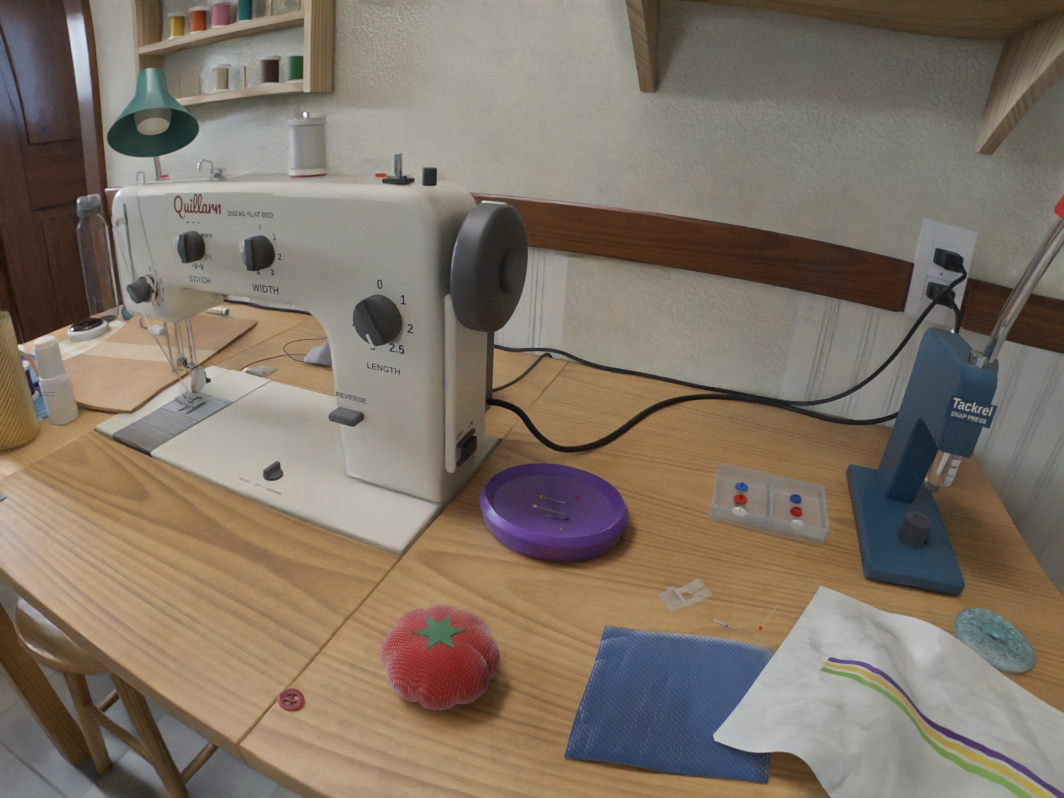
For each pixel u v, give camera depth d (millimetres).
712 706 294
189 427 544
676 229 636
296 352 734
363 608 359
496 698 303
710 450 558
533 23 607
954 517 452
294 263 415
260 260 410
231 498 452
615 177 649
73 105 1552
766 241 602
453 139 701
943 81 463
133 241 478
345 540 418
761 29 519
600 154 645
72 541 379
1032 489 573
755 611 364
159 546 390
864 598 369
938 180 505
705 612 365
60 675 1010
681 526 450
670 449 557
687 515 463
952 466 488
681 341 697
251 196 406
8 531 376
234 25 685
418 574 391
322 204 386
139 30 752
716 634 347
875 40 475
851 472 498
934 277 543
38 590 328
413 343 402
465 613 313
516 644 340
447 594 376
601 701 299
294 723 276
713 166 603
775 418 625
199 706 275
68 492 433
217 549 395
